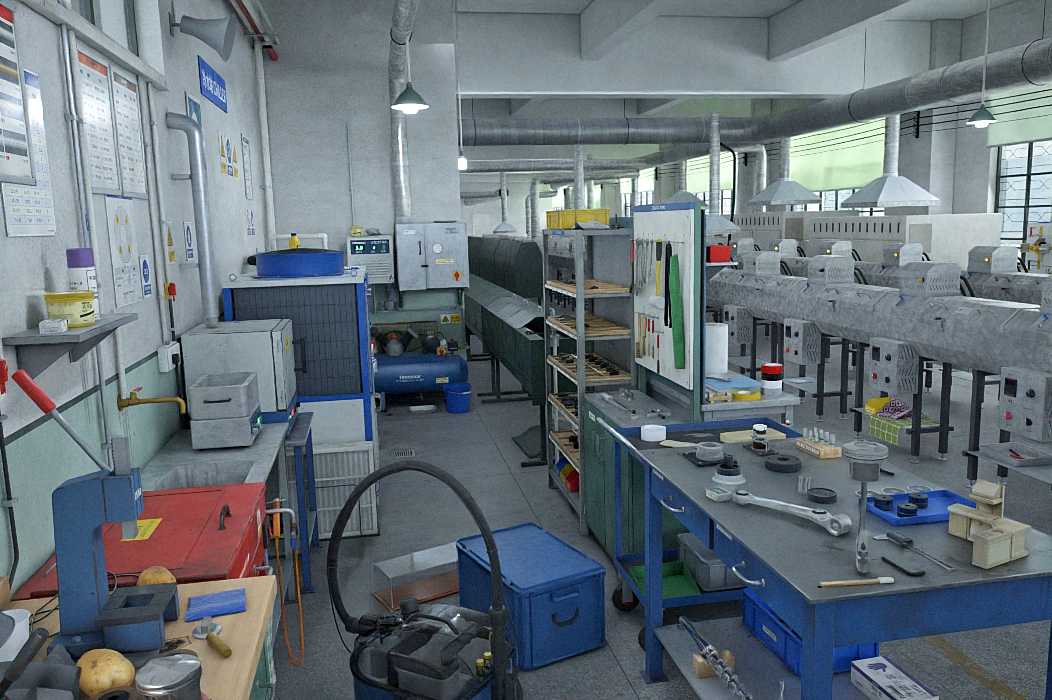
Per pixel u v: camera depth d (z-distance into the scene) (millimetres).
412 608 2763
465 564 3448
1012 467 4569
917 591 1835
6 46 2019
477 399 7821
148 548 2119
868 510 2253
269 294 4294
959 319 4827
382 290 7688
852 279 6463
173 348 3334
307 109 7332
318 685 3004
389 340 7631
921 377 5375
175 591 1729
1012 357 4438
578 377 4235
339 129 7407
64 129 2393
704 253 3484
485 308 7460
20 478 1977
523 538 3517
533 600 3041
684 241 3484
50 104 2297
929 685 2898
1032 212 10268
